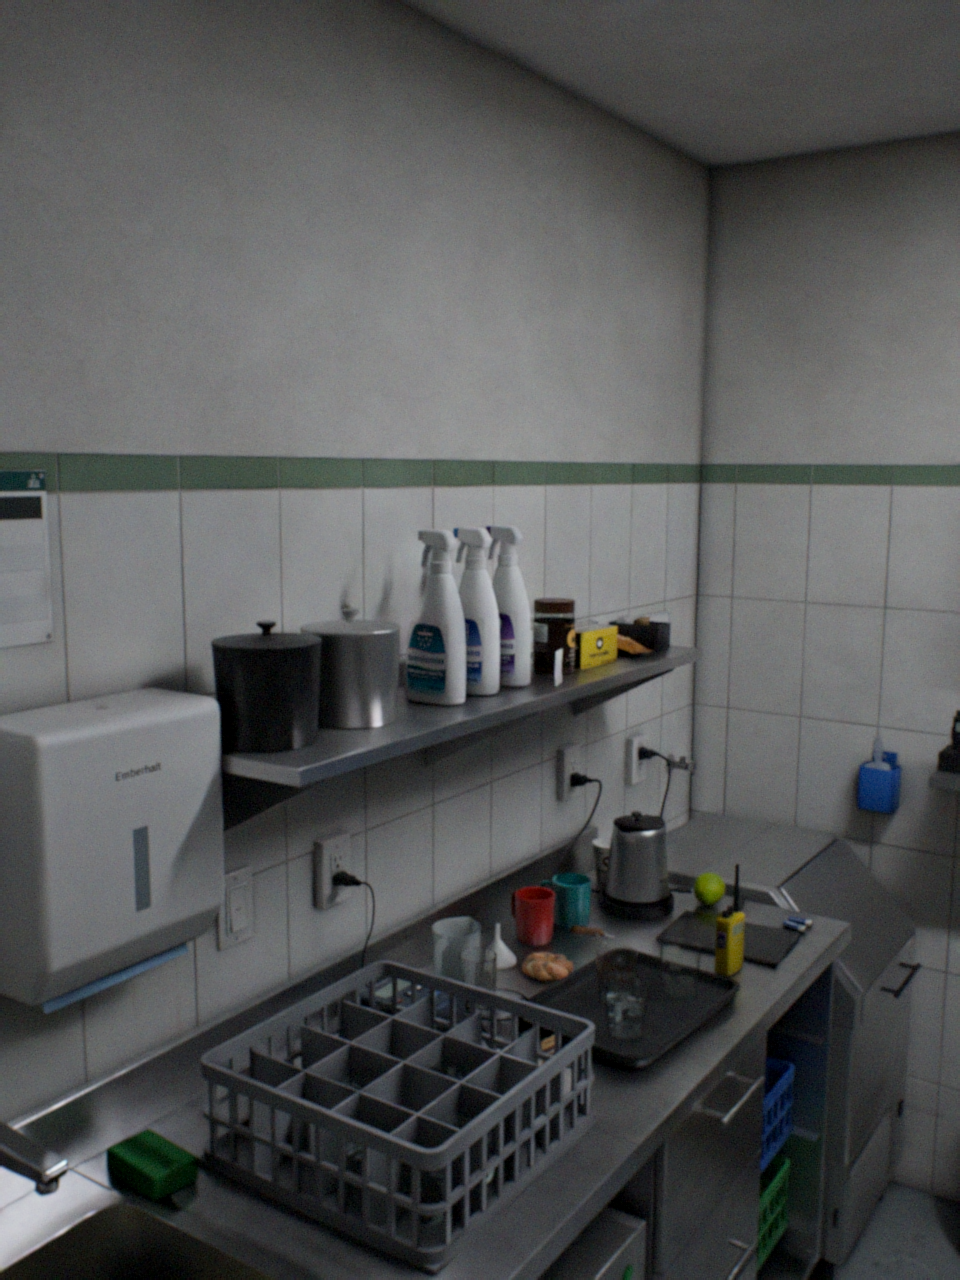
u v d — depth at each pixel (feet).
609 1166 5.213
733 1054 6.320
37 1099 5.067
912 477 9.273
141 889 4.857
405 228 6.612
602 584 8.935
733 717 10.363
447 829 7.489
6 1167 4.123
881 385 9.320
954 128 8.696
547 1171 5.173
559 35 6.883
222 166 5.466
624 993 6.902
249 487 5.789
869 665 9.641
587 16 6.592
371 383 6.486
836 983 8.250
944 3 6.380
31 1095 5.040
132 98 5.019
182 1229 4.755
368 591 6.624
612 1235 5.659
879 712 9.645
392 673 5.788
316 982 6.443
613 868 8.198
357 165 6.235
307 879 6.408
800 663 9.966
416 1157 4.475
